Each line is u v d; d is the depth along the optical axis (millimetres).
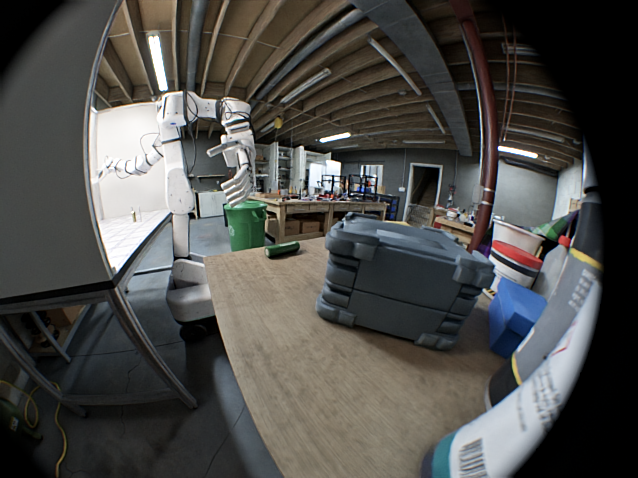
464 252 92
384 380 85
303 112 2827
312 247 329
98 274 243
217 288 194
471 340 89
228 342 123
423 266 91
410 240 116
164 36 703
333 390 85
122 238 534
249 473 311
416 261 93
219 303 168
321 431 60
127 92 1250
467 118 1234
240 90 2210
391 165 4639
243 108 547
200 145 4485
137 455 248
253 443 444
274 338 129
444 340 88
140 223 792
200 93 1952
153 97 1572
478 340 86
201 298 881
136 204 1213
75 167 160
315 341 126
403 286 103
